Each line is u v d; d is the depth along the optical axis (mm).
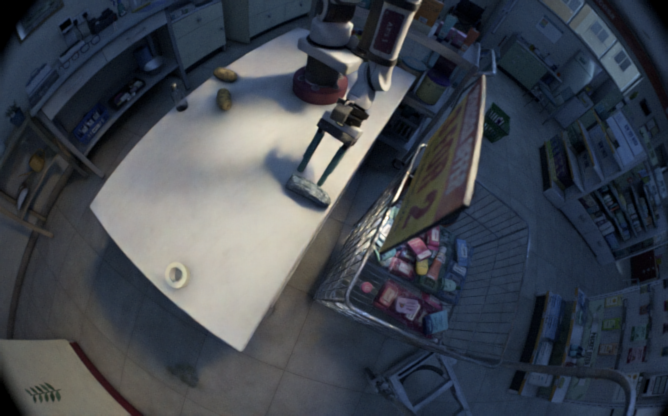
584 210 1651
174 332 920
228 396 863
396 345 1146
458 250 823
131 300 902
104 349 720
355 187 1436
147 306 923
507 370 1182
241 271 438
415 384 1073
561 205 1854
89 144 840
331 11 374
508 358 1219
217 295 410
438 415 1005
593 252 1960
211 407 810
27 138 414
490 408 1051
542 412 1050
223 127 546
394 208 830
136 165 455
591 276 1787
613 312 737
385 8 243
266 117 582
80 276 815
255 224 478
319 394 972
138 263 384
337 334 1114
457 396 835
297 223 498
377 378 945
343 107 341
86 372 523
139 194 434
